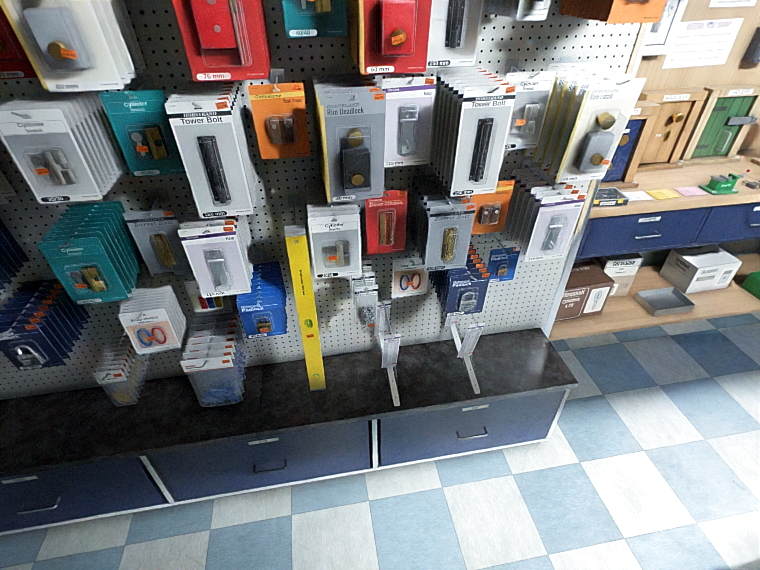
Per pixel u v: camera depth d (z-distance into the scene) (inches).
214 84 37.47
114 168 38.74
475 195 46.68
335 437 58.79
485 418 62.54
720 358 88.04
